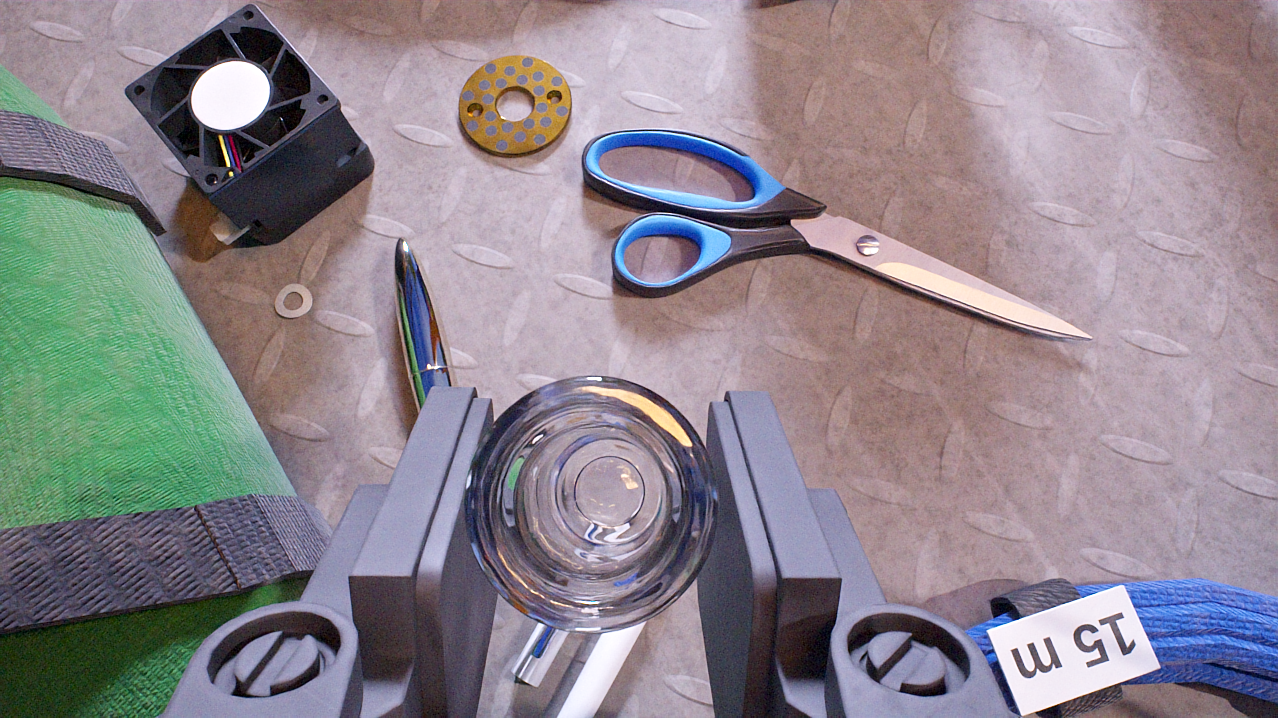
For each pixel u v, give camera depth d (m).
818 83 0.393
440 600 0.075
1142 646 0.295
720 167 0.382
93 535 0.236
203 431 0.280
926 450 0.345
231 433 0.290
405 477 0.086
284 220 0.365
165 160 0.386
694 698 0.321
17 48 0.404
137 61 0.401
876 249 0.359
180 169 0.385
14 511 0.240
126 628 0.235
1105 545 0.334
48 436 0.251
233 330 0.364
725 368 0.356
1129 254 0.367
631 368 0.357
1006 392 0.352
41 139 0.302
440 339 0.346
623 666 0.324
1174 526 0.336
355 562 0.074
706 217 0.366
